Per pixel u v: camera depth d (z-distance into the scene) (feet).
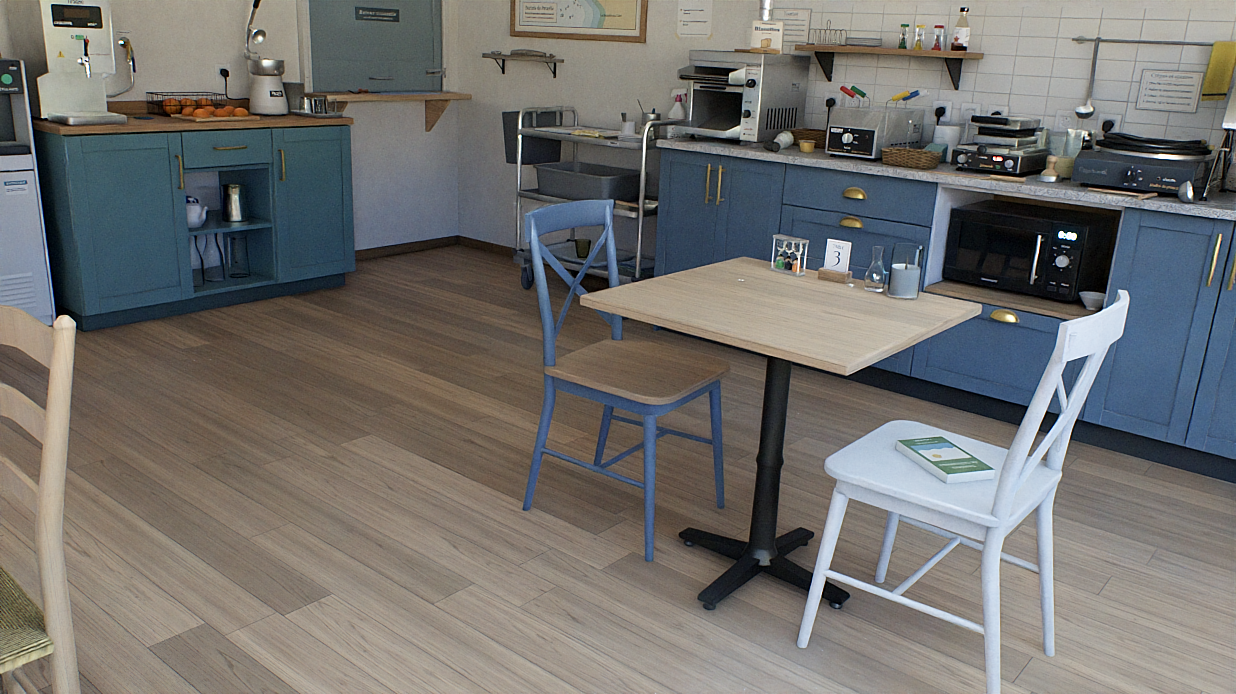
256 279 16.070
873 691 7.011
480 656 7.191
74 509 9.041
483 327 15.262
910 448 7.242
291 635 7.331
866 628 7.774
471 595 7.966
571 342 14.723
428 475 10.082
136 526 8.792
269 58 16.949
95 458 10.102
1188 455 11.069
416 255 19.936
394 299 16.603
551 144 17.586
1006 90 13.332
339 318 15.368
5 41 13.876
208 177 16.478
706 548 8.751
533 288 17.772
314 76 17.571
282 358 13.401
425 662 7.092
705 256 14.528
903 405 12.754
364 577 8.152
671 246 14.926
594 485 10.038
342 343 14.160
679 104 16.116
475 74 19.819
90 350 13.349
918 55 13.337
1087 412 11.486
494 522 9.177
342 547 8.606
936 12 13.722
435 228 20.601
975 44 13.472
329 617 7.577
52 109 13.722
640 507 9.612
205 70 16.144
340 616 7.596
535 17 18.449
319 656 7.102
